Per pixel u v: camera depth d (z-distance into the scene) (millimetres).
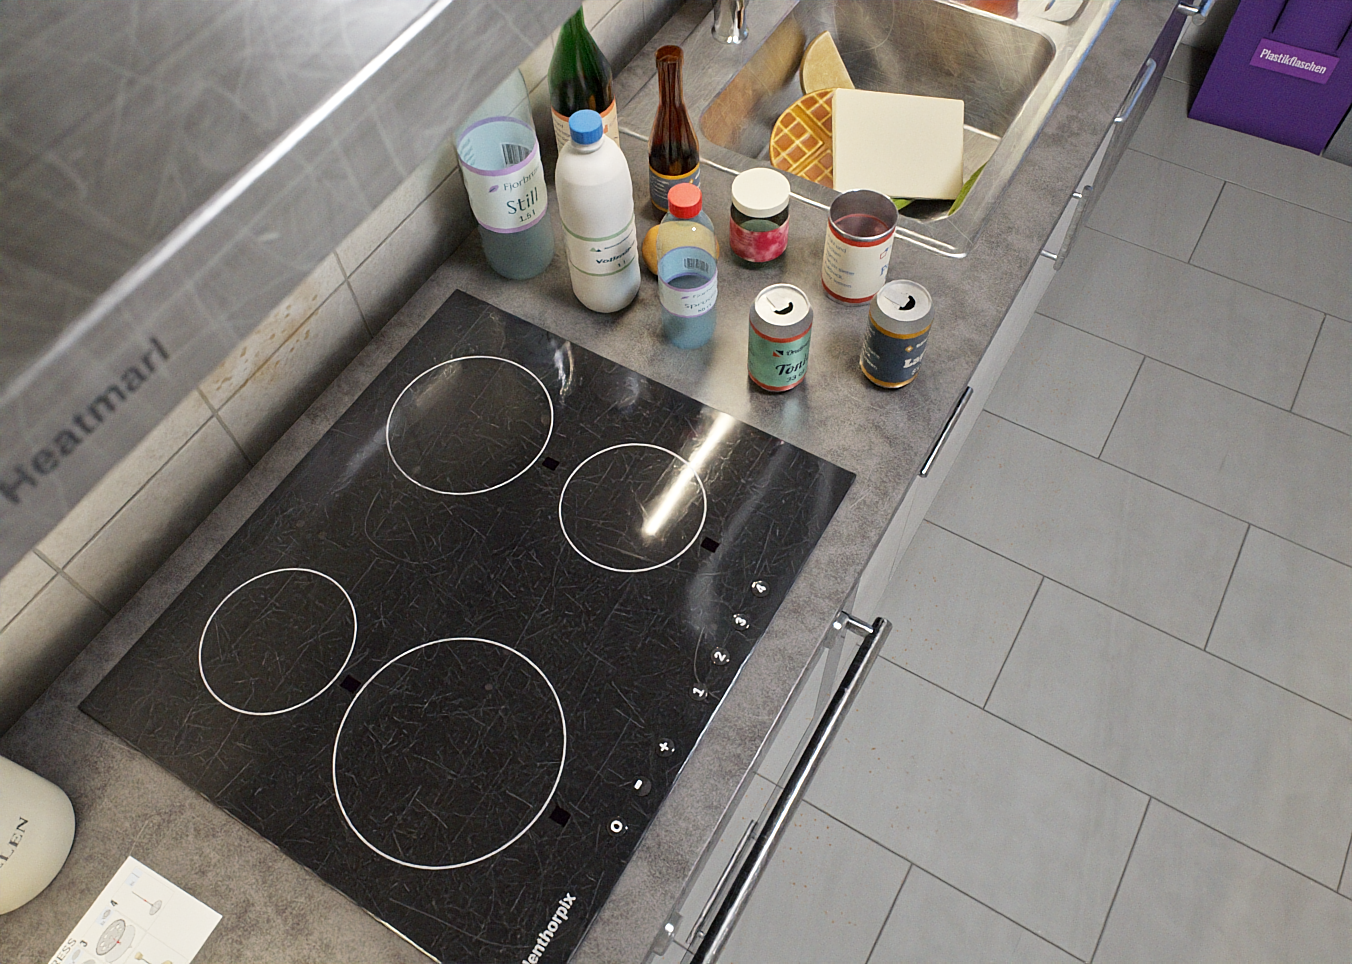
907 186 1511
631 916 883
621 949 870
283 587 1051
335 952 877
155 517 1039
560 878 896
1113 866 1738
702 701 973
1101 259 2431
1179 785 1803
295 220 359
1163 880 1724
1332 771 1805
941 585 2015
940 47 1563
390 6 369
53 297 303
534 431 1138
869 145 1484
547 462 1116
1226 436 2167
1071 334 2320
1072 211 1962
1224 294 2363
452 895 892
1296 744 1831
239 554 1073
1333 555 2017
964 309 1212
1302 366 2251
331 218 374
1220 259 2418
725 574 1040
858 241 1133
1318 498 2083
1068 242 1622
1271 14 2385
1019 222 1280
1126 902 1709
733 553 1052
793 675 989
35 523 318
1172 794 1795
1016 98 1554
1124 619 1965
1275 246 2432
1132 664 1919
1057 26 1469
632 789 931
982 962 1670
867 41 1620
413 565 1058
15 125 306
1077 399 2229
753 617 1015
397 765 952
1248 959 1658
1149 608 1975
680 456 1115
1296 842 1747
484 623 1022
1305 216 2477
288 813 933
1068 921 1697
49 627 979
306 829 925
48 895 910
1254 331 2305
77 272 307
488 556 1061
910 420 1135
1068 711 1878
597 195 1074
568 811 925
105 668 1019
